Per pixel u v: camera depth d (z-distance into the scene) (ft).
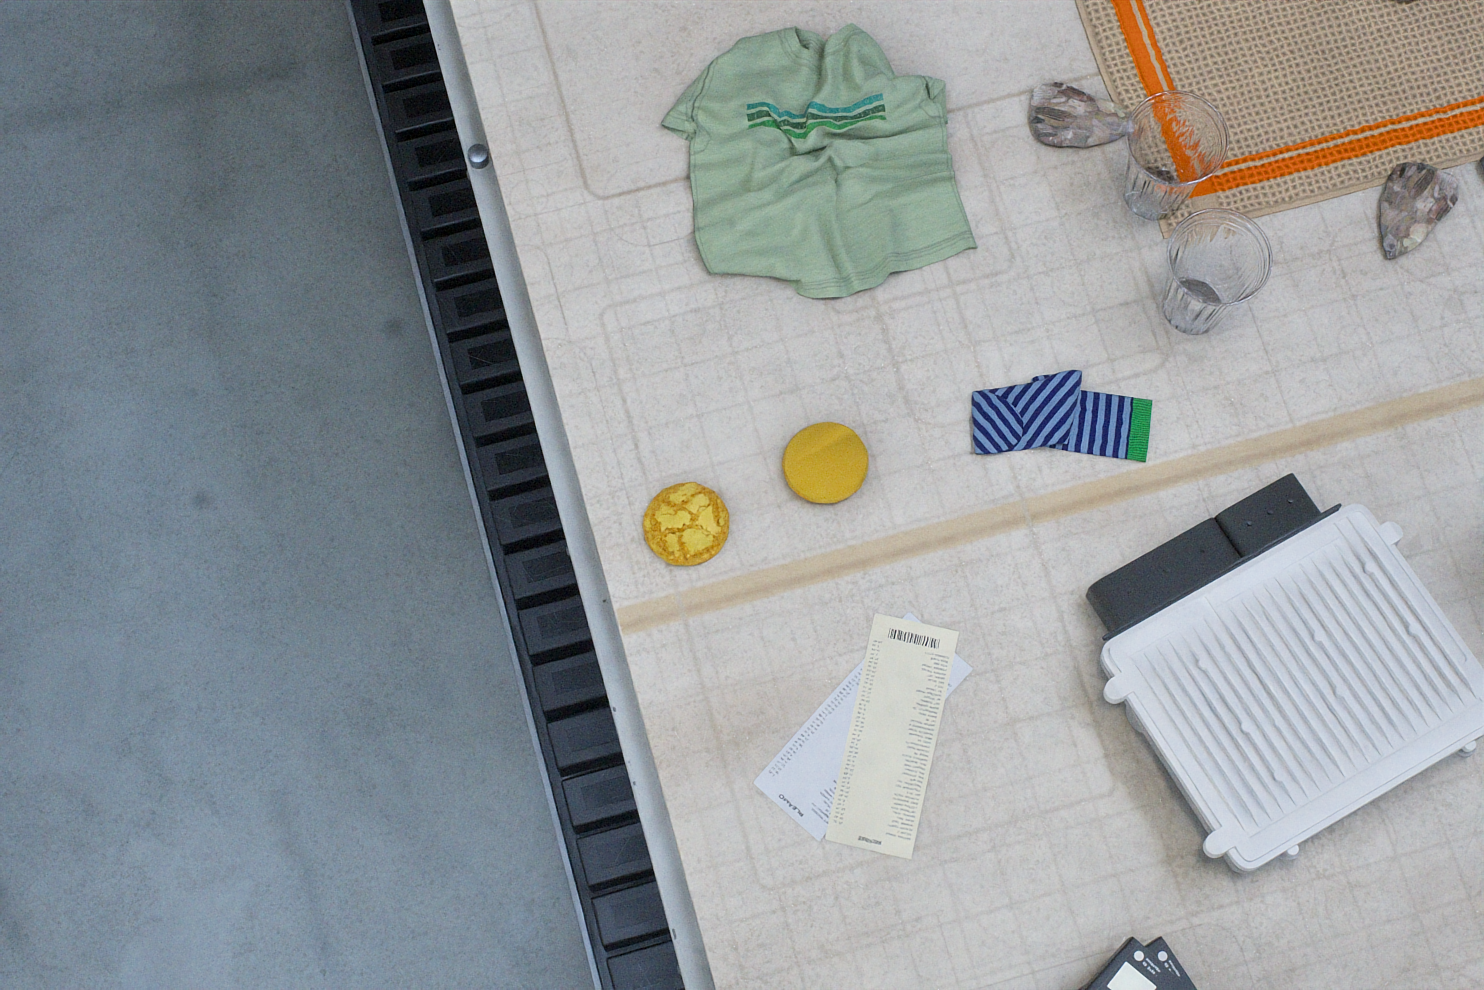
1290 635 6.517
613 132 7.205
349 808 9.187
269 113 10.084
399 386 9.719
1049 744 6.653
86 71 10.129
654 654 6.712
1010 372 6.990
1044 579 6.799
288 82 10.129
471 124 7.295
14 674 9.325
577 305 7.031
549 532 8.890
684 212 7.129
